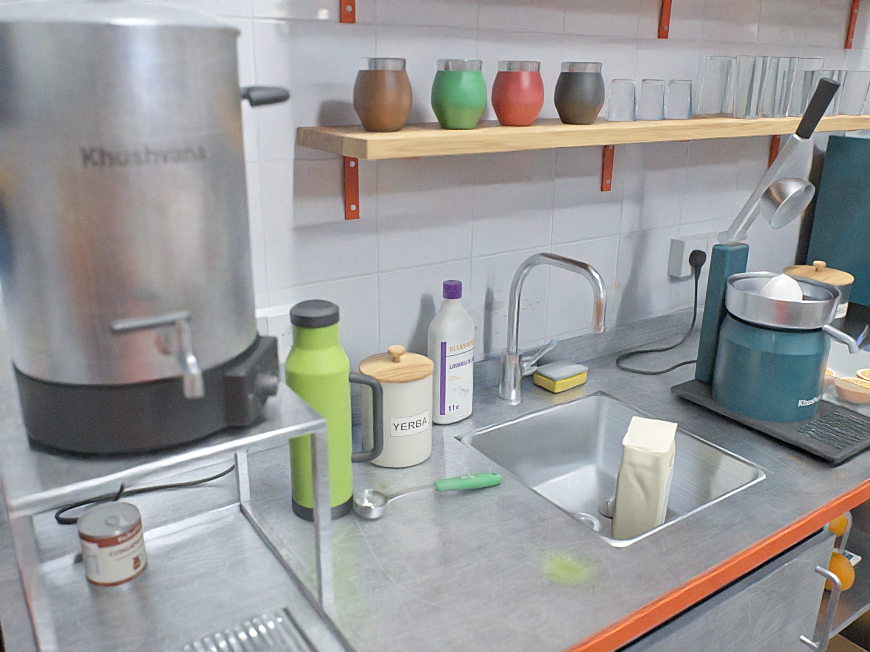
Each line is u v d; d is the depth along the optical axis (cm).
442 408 132.1
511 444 136.7
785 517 107.2
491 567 95.7
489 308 145.2
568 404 143.0
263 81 108.0
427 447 121.0
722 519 106.5
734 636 108.5
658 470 115.8
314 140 108.2
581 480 146.5
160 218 64.3
